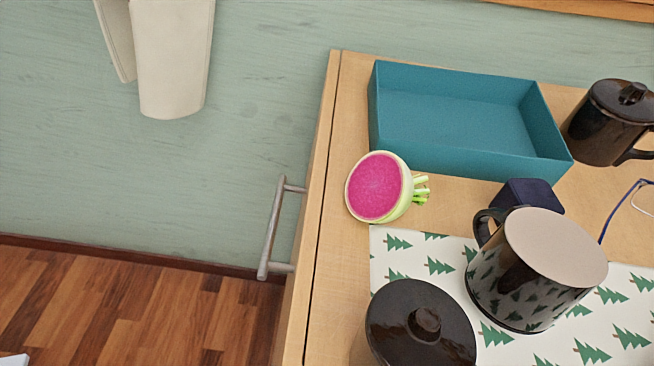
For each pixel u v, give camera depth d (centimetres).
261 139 96.9
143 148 103.4
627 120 57.1
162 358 124.2
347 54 73.5
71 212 125.9
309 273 45.5
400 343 32.7
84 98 94.3
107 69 88.0
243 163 103.4
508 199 51.1
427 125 63.8
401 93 68.0
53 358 121.3
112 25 73.1
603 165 62.6
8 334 123.9
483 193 56.7
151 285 137.2
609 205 58.3
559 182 60.0
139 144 102.6
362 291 44.9
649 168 64.2
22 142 106.6
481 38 74.8
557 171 56.2
